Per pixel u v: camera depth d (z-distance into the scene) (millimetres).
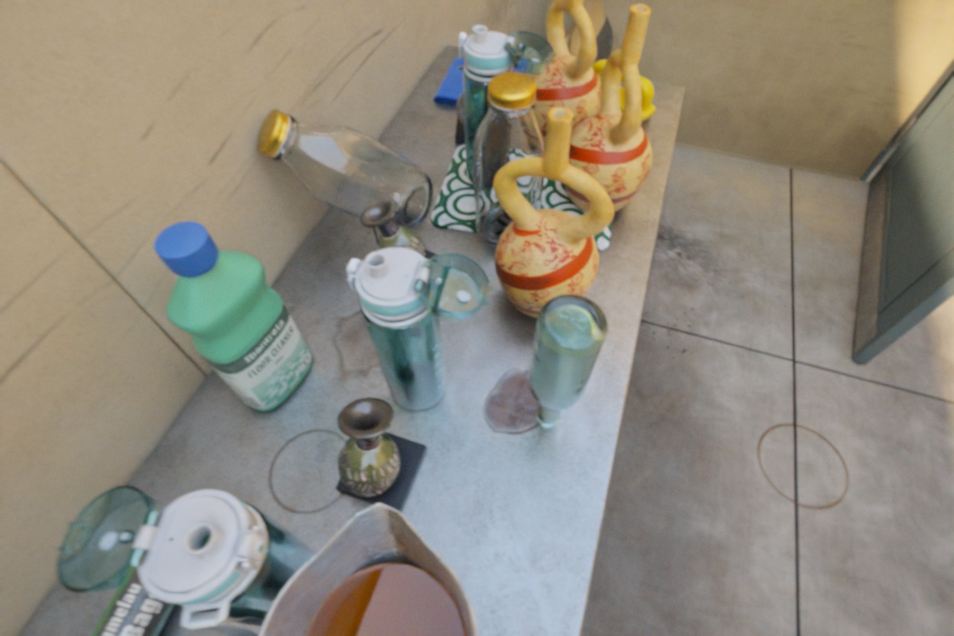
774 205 2027
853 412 1521
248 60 586
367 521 413
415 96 990
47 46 388
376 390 629
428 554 400
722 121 2103
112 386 525
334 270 739
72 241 446
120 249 493
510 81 585
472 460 579
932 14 1616
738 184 2098
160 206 523
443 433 597
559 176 531
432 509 548
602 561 1291
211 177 579
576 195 766
